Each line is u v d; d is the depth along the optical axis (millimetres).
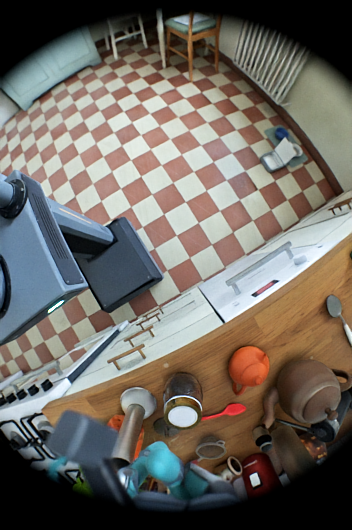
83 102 1317
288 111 1108
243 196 1209
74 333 1237
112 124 1285
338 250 305
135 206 1245
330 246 378
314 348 295
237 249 1199
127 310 1222
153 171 1248
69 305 1246
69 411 50
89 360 634
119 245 979
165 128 1259
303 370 238
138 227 1239
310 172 1186
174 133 1253
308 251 456
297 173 1192
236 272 823
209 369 306
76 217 609
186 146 1244
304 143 1169
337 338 292
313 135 1052
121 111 1288
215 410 301
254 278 564
